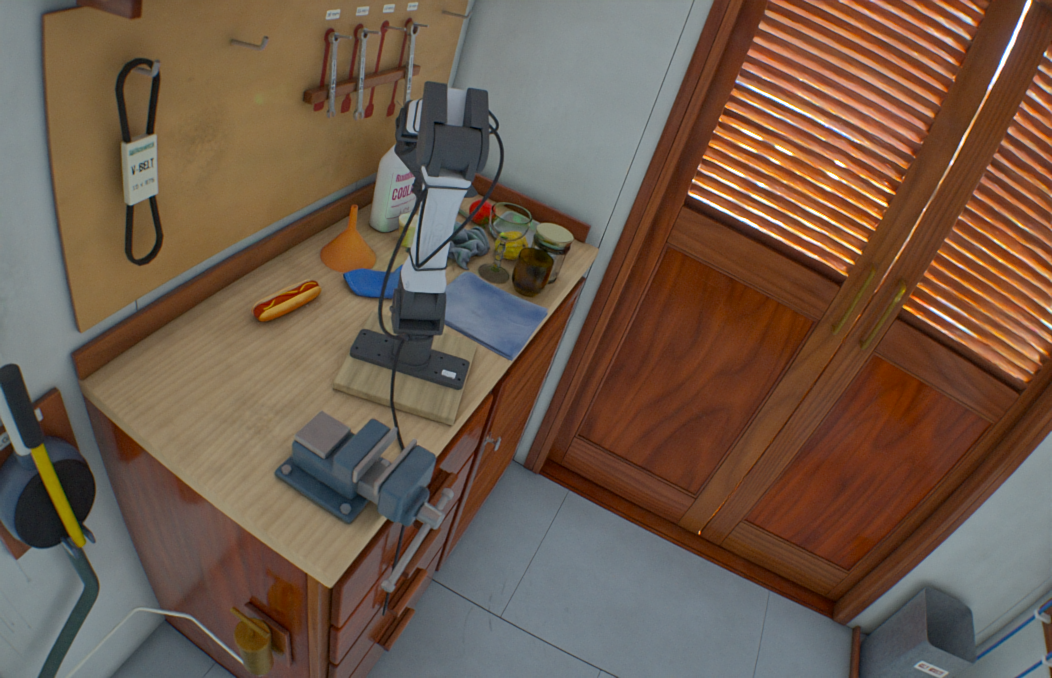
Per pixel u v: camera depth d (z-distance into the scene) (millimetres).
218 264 1038
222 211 972
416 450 791
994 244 1244
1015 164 1141
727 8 1198
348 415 932
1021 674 1331
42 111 568
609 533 2016
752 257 1547
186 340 944
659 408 1911
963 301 1342
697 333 1732
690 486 2011
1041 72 1003
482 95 836
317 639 868
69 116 598
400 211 1355
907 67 1169
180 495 819
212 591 993
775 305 1592
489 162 1639
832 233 1441
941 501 1622
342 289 1166
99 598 1050
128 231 752
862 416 1629
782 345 1638
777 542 1964
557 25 1380
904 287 1367
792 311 1579
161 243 825
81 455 805
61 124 592
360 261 1221
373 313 1111
